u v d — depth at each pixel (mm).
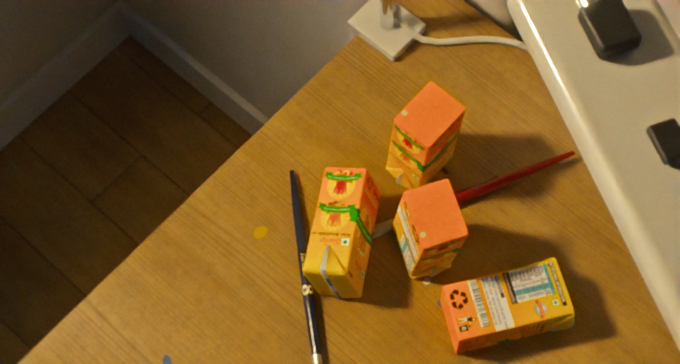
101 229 1984
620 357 987
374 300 1014
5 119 2002
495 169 1065
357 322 1006
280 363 992
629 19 584
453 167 1067
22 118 2042
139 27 2066
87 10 2015
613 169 563
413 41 1121
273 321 1008
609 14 586
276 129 1088
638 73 585
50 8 1926
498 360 988
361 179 999
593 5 588
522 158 1069
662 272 541
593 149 570
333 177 1007
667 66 586
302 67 1668
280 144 1081
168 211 1995
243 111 1983
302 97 1102
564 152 1070
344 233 978
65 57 2026
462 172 1064
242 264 1031
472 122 1086
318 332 996
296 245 1038
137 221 1988
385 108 1094
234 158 1076
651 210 553
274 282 1023
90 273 1950
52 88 2056
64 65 2040
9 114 2002
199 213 1053
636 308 1005
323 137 1083
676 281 538
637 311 1004
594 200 1049
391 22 1107
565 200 1050
